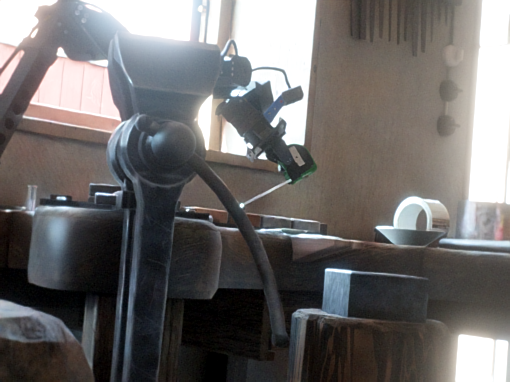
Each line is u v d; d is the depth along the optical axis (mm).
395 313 1345
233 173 2487
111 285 1144
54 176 2120
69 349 707
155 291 1015
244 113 1971
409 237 2014
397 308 1346
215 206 2445
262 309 1707
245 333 1728
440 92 3099
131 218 1097
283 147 1950
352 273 1336
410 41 2992
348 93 2794
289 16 2738
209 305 1799
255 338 1710
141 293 1011
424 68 3044
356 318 1317
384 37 2904
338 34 2761
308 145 2662
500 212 2578
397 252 1818
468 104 3214
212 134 2855
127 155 1008
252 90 1982
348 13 2789
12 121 1489
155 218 1016
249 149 1941
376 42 2878
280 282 1665
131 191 1090
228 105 1974
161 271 1017
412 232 2001
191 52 1050
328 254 1682
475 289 1810
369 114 2860
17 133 2055
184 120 1024
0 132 1451
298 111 2676
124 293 1092
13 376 613
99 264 1139
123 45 1030
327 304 1411
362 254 1788
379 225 2899
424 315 1356
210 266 1190
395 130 2946
